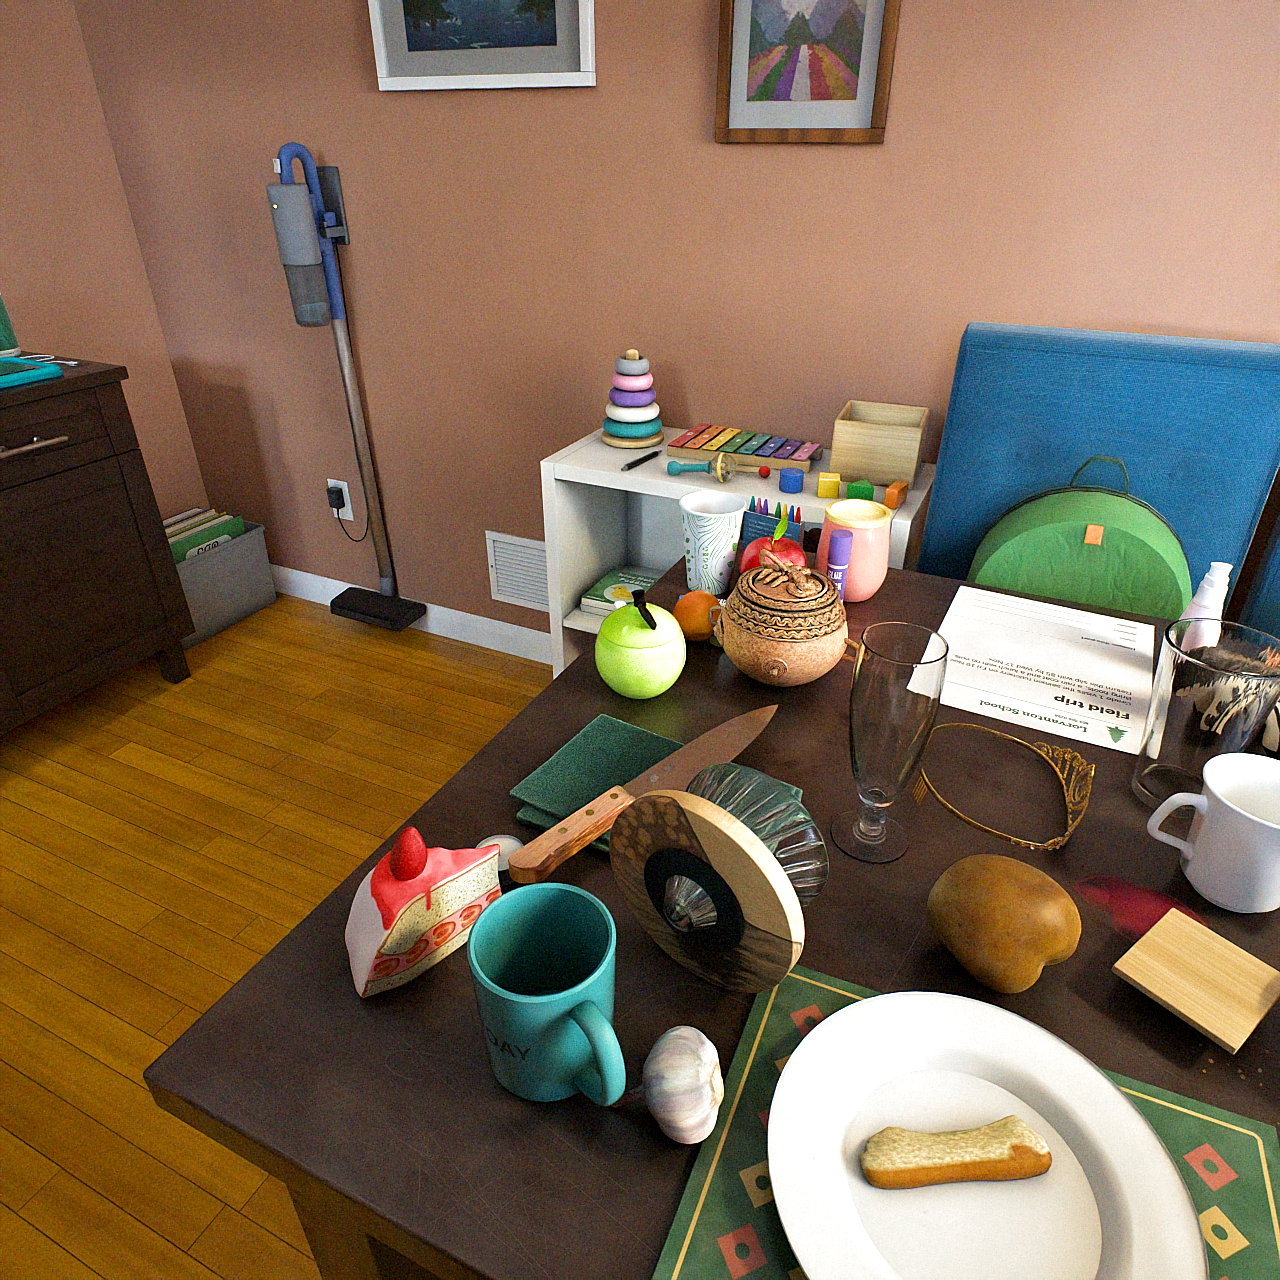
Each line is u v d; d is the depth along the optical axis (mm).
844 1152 452
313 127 1887
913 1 1333
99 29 2012
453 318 1957
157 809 1801
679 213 1633
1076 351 1190
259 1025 527
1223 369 1124
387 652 2362
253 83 1902
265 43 1844
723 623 847
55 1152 1188
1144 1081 499
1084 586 1079
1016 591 1049
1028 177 1373
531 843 622
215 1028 525
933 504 1347
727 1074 496
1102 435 1195
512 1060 466
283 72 1857
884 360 1595
